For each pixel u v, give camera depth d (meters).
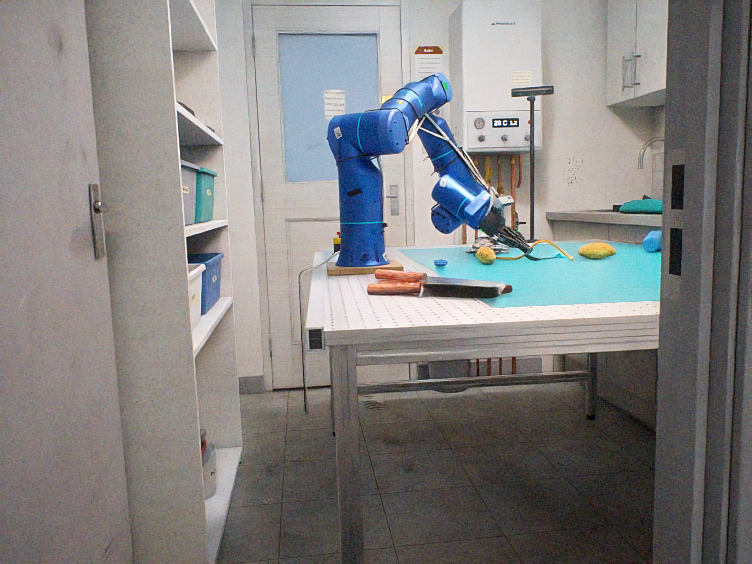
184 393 1.473
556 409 2.910
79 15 1.247
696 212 0.544
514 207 3.307
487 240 2.215
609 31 3.244
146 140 1.391
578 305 1.110
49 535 0.989
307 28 3.120
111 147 1.384
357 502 1.013
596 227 2.900
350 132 1.683
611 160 3.412
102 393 1.276
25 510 0.911
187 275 1.442
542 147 3.352
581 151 3.383
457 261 1.940
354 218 1.711
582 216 2.950
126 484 1.410
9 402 0.878
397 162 3.262
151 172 1.401
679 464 0.588
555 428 2.673
